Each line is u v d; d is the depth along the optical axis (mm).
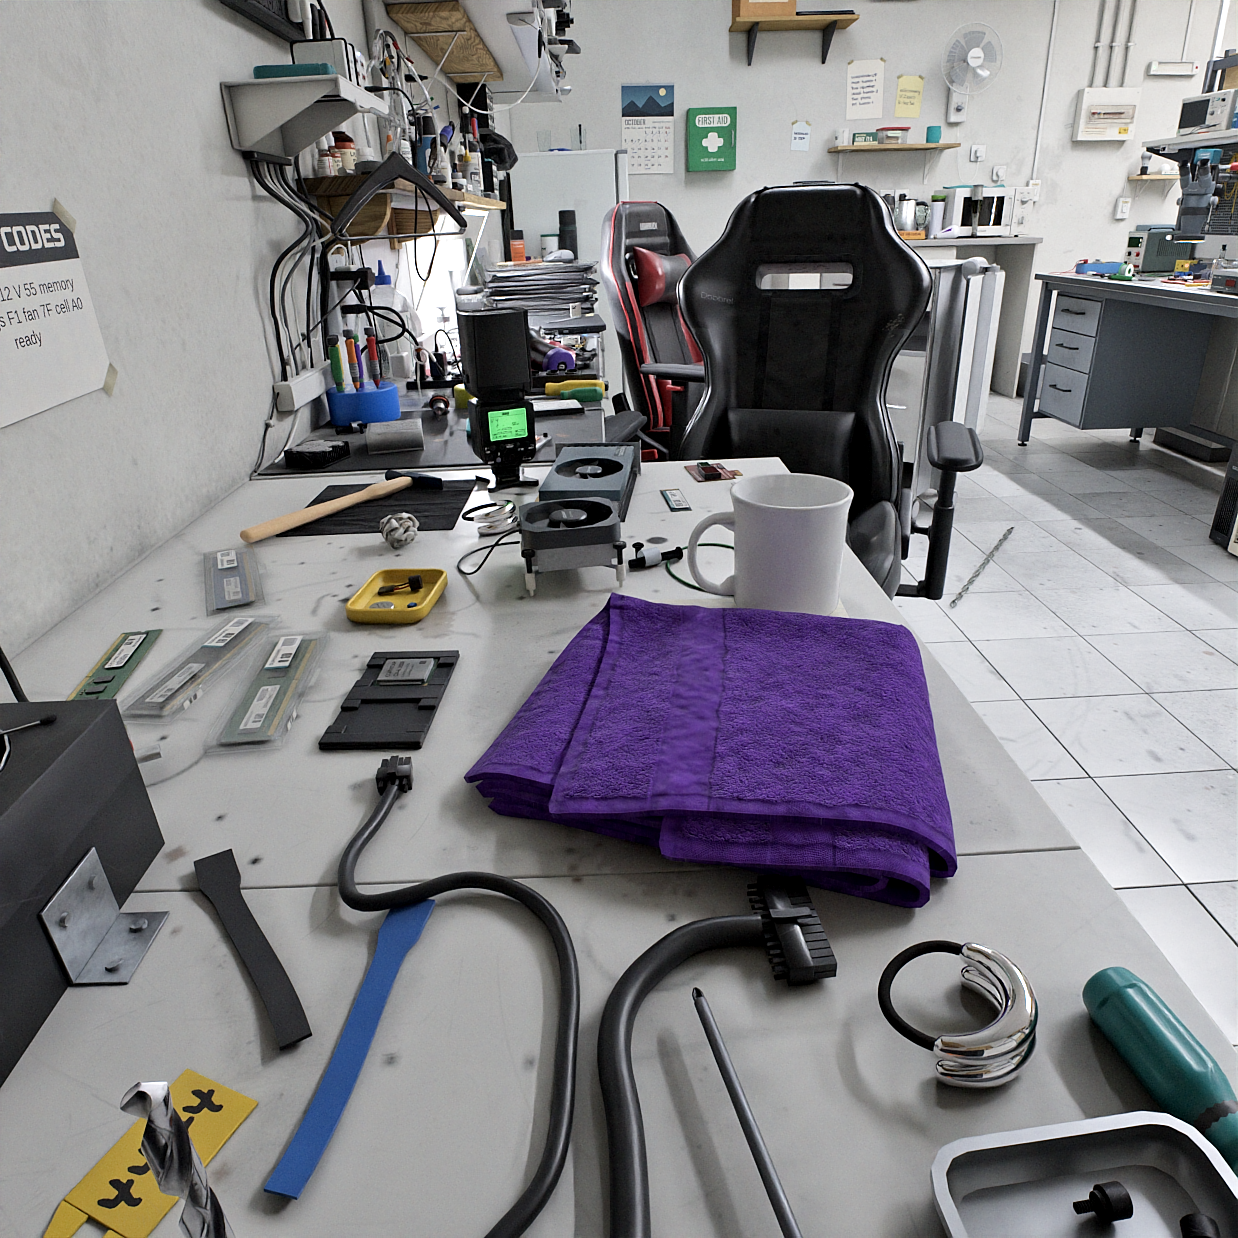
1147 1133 257
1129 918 352
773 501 656
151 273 841
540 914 361
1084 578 2518
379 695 538
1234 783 1597
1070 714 1844
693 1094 289
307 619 662
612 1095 277
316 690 558
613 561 750
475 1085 295
